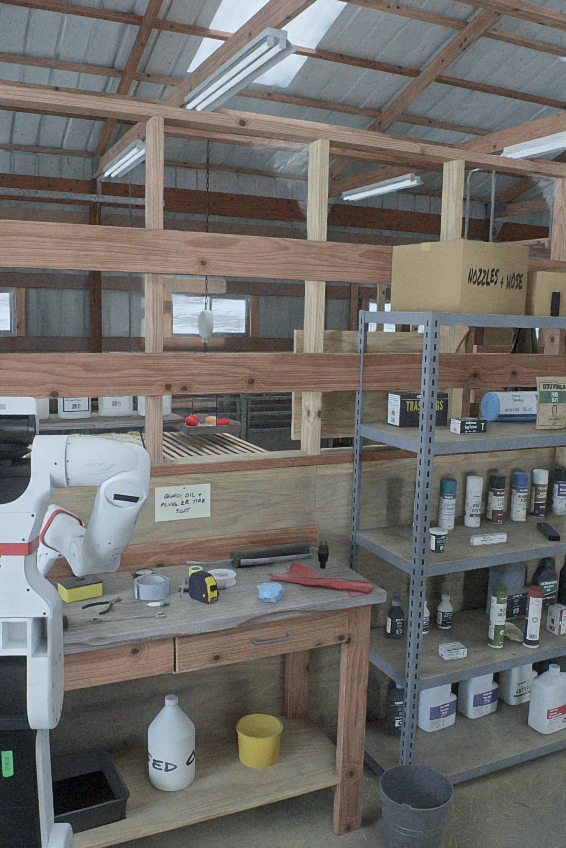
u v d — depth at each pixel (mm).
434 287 2490
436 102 6764
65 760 2398
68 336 7250
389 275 2729
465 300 2403
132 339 7460
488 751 2824
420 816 2261
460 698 3101
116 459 1392
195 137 5087
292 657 2780
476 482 2903
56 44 5386
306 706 2842
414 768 2485
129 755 2552
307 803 2646
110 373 2344
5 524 1357
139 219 7309
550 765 2896
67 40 5345
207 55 5756
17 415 1409
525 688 3185
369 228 8505
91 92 4731
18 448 1378
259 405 7930
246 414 7332
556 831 2504
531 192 8952
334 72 6126
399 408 2699
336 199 8270
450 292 2426
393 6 5318
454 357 2912
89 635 1970
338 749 2444
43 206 6967
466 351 5039
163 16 5240
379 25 5578
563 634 2924
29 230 2176
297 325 8297
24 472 1378
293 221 8000
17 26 5126
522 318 2487
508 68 6308
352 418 2901
